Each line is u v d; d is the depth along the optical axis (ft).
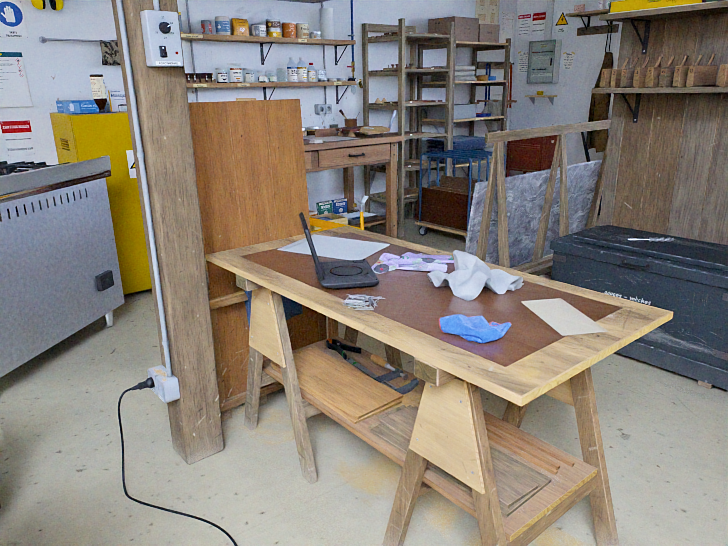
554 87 19.228
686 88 8.217
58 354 9.483
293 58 14.276
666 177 9.517
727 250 8.455
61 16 11.319
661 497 6.050
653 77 8.551
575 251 9.162
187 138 5.775
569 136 19.178
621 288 8.763
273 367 6.950
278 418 7.550
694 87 8.140
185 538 5.603
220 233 7.241
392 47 16.647
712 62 8.700
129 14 5.222
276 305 6.116
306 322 8.329
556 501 4.738
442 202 15.629
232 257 6.444
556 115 19.377
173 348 6.211
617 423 7.333
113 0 5.424
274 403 7.904
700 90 8.091
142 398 8.100
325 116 15.702
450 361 3.973
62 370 8.948
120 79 12.226
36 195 8.387
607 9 16.667
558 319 4.611
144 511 5.967
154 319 10.814
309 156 13.124
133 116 5.501
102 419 7.616
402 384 6.555
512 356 4.021
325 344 7.588
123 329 10.398
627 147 9.894
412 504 5.057
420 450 4.687
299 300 5.224
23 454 6.939
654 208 9.763
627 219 10.149
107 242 9.982
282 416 7.593
